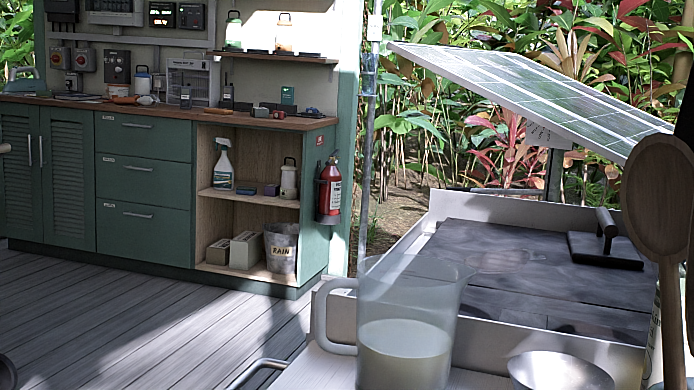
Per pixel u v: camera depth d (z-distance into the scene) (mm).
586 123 1976
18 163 3716
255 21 3584
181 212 3434
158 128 3391
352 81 3484
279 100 3620
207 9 3660
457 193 1494
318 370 748
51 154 3631
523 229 1436
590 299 1029
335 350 701
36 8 4023
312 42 3504
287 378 726
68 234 3693
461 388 727
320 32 3481
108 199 3564
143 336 2871
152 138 3412
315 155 3309
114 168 3517
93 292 3331
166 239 3492
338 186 3330
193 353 2741
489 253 1242
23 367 2543
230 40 3506
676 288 400
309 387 709
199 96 3768
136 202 3511
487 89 1886
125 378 2506
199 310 3186
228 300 3332
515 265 1178
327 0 3440
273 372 2633
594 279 1127
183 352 2745
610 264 1206
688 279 209
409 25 5769
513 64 2596
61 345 2748
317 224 3457
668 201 406
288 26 3415
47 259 3777
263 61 3610
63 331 2872
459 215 1501
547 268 1172
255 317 3144
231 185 3477
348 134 3541
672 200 404
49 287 3362
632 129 2185
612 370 727
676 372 401
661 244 408
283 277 3390
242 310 3217
